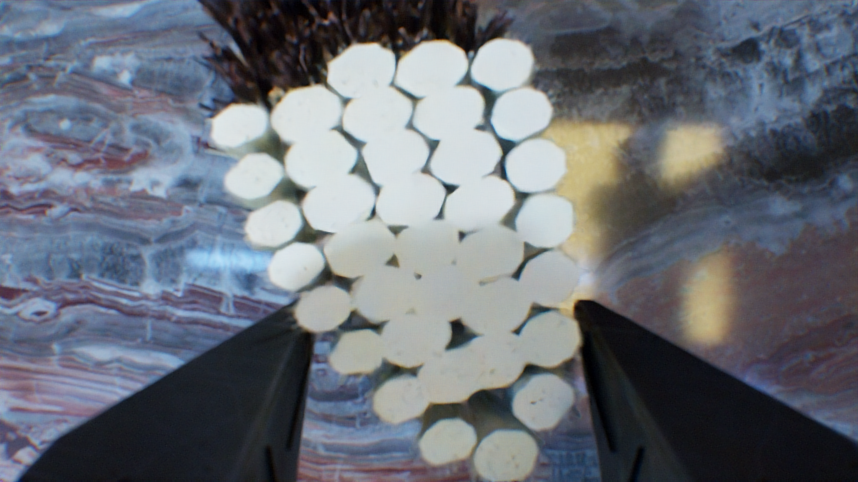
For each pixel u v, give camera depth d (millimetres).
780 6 161
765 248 156
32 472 74
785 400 153
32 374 150
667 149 157
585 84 158
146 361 150
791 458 78
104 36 156
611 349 108
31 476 74
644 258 155
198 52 156
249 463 78
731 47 160
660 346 109
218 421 85
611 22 159
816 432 84
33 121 154
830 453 79
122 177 154
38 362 150
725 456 79
